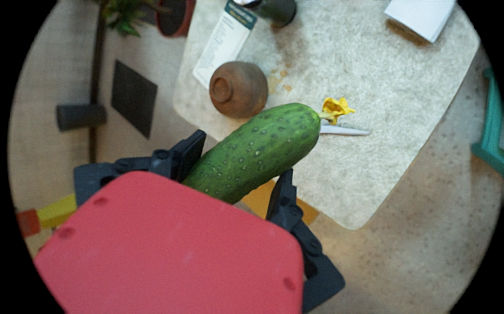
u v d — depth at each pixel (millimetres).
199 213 95
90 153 2827
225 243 86
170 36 1276
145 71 1898
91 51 2209
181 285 66
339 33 373
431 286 987
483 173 800
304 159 457
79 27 1973
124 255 67
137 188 95
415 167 957
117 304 54
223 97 435
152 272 66
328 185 440
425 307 1013
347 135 402
